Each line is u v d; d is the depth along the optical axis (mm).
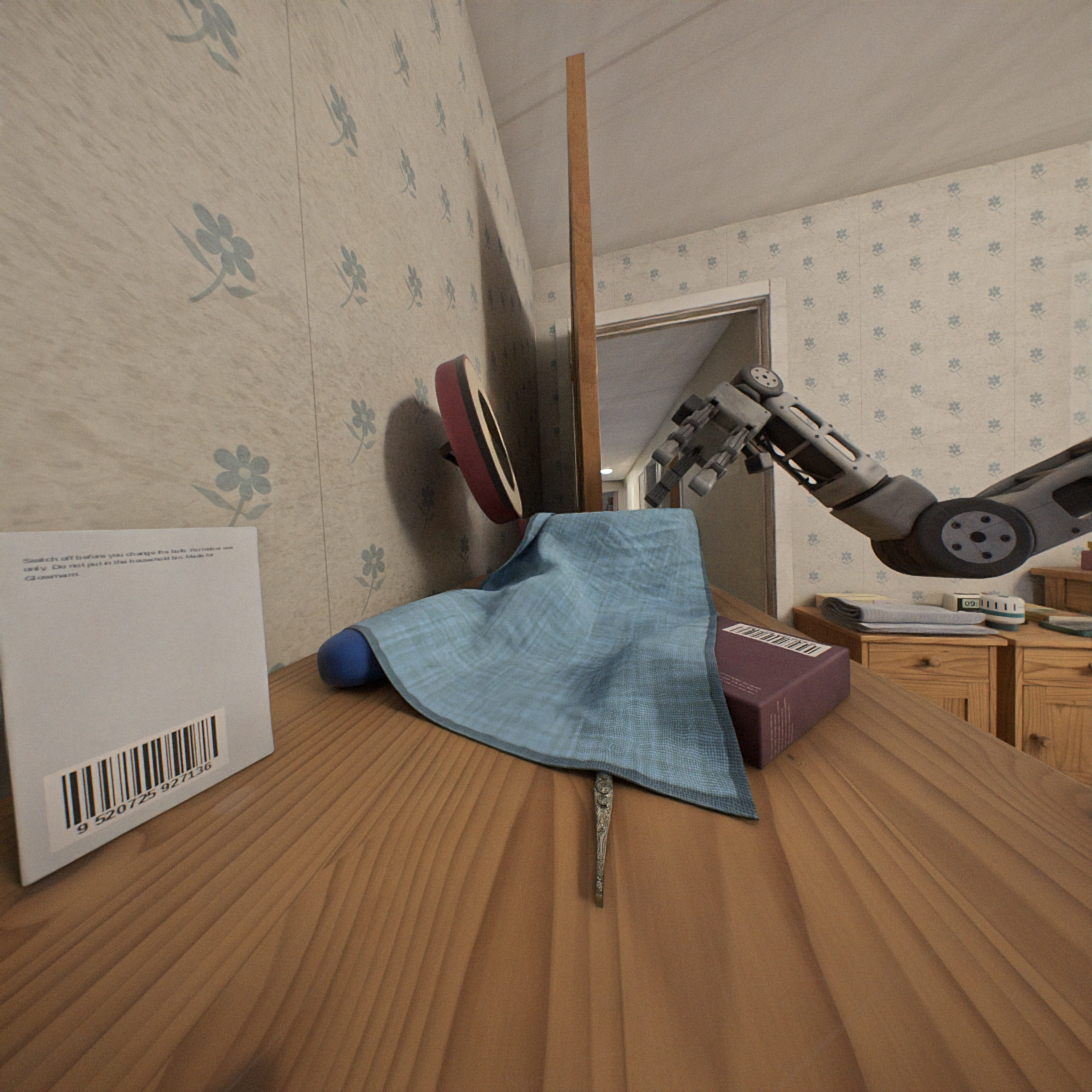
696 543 353
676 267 1429
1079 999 62
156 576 114
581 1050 59
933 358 1242
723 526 2316
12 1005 68
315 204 308
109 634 105
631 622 259
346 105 355
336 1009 65
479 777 124
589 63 870
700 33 826
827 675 148
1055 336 1162
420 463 477
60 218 157
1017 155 1156
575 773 123
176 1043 62
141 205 186
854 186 1238
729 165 1142
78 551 100
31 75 151
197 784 121
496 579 365
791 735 130
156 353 190
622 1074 56
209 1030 63
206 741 124
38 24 153
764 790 111
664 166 1134
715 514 2459
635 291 1471
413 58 506
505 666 216
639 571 322
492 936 75
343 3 357
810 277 1319
